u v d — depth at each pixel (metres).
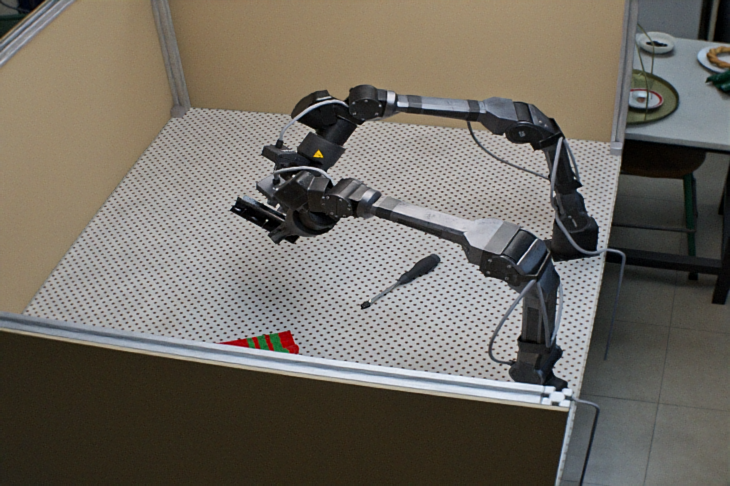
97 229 2.324
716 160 3.609
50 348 1.243
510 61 2.370
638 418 2.714
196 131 2.616
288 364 1.183
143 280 2.178
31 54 1.979
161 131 2.627
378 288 2.120
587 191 2.334
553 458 1.173
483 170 2.416
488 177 2.394
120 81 2.369
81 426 1.384
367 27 2.388
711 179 3.522
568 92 2.398
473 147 2.492
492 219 1.619
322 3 2.363
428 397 1.133
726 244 2.889
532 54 2.339
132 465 1.439
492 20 2.293
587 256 2.154
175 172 2.480
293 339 2.013
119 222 2.339
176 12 2.475
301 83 2.566
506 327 2.011
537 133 1.888
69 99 2.161
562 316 2.025
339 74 2.517
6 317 1.260
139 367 1.225
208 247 2.252
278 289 2.134
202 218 2.333
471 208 2.307
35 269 2.147
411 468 1.260
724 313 3.004
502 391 1.132
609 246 3.018
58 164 2.168
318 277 2.156
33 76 2.004
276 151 1.842
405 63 2.445
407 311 2.062
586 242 2.140
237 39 2.501
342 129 1.893
